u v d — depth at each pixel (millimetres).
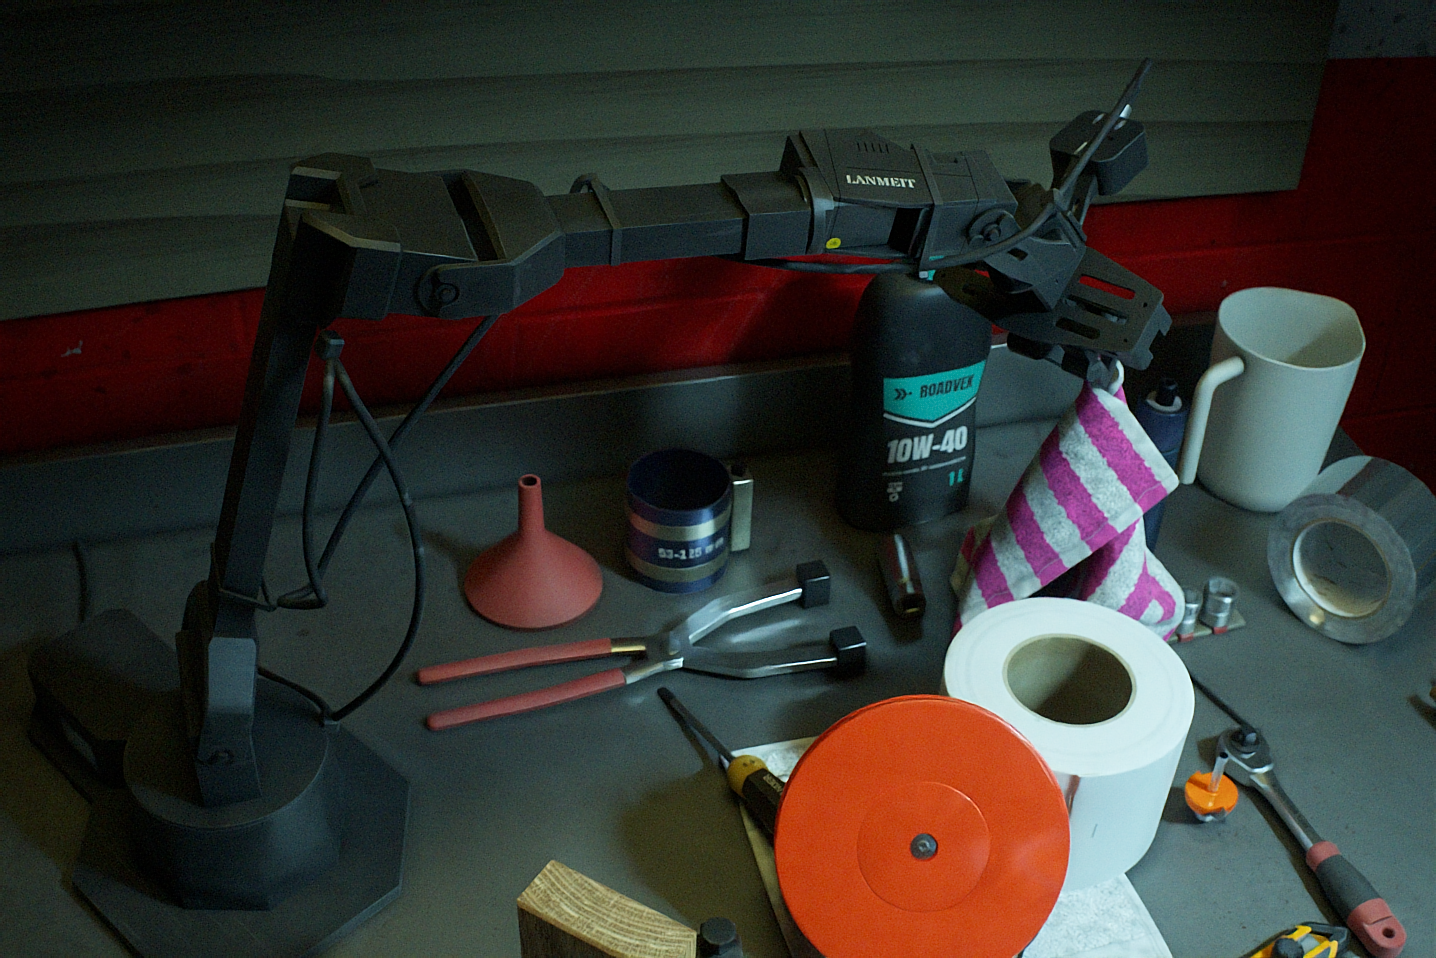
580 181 864
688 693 1156
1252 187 1338
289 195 812
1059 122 1254
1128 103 1000
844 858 950
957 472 1290
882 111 1210
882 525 1296
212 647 901
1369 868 1049
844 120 1207
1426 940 1002
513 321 1256
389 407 1265
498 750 1107
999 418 1412
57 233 1097
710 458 1242
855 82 1190
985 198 896
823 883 950
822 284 1309
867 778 948
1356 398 1541
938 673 1180
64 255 1108
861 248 908
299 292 796
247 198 1121
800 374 1331
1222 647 1211
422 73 1101
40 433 1204
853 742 947
